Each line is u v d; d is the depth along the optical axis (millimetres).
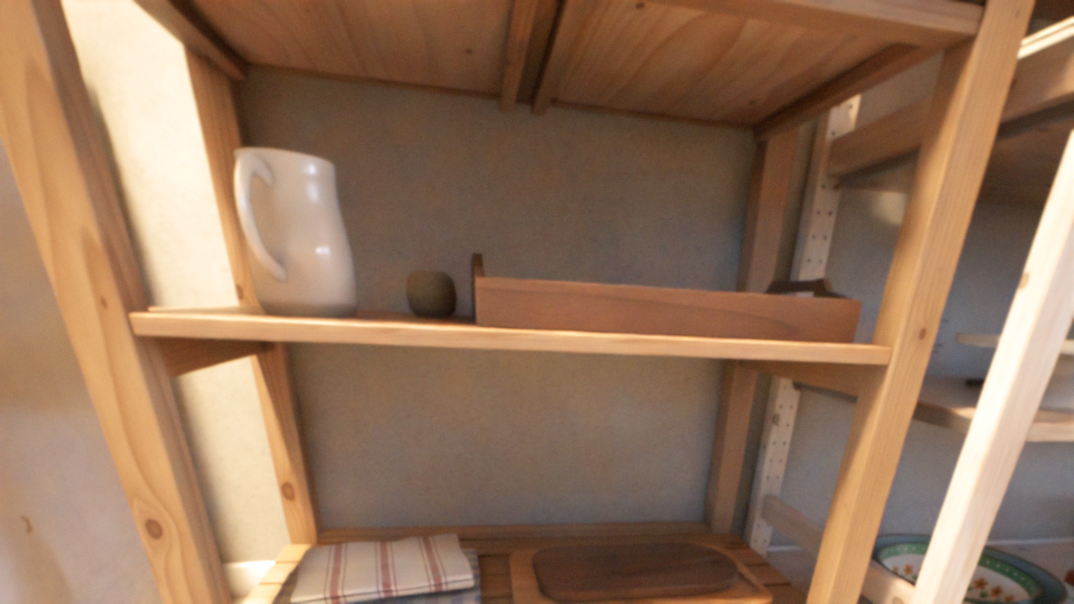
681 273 926
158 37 692
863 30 478
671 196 874
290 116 748
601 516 1097
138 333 458
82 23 675
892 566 978
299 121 752
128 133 726
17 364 575
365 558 750
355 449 954
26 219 596
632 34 555
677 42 566
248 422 905
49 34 381
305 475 897
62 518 626
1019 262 1026
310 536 941
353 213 808
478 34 573
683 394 1018
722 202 891
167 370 523
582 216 863
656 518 1121
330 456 952
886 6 455
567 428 1006
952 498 642
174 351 537
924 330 582
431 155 795
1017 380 564
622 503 1093
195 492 547
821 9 449
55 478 619
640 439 1041
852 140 796
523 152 813
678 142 844
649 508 1109
